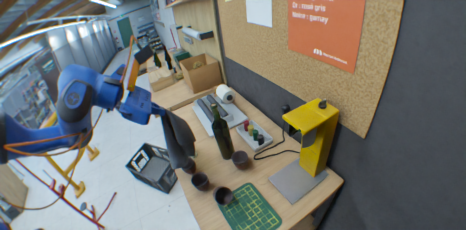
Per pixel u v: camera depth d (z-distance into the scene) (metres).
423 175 0.419
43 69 1.730
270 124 1.037
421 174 0.425
